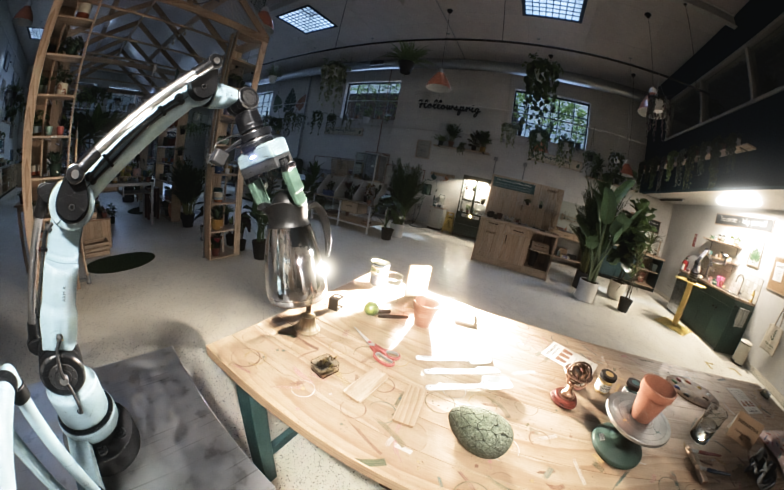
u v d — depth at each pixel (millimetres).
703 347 2080
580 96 5499
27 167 892
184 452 320
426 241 5980
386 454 421
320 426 463
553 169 6240
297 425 457
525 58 5616
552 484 336
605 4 2537
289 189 466
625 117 4980
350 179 6290
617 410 401
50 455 144
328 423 476
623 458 337
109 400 269
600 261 3433
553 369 736
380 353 735
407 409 539
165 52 3211
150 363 489
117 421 258
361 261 3903
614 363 760
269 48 7417
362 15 5215
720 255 2531
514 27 4415
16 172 3747
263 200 513
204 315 1849
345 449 419
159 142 4202
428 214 7684
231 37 2290
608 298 3905
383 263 1257
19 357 606
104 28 1911
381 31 5948
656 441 284
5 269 1083
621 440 372
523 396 612
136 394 388
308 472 896
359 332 829
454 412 486
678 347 2151
